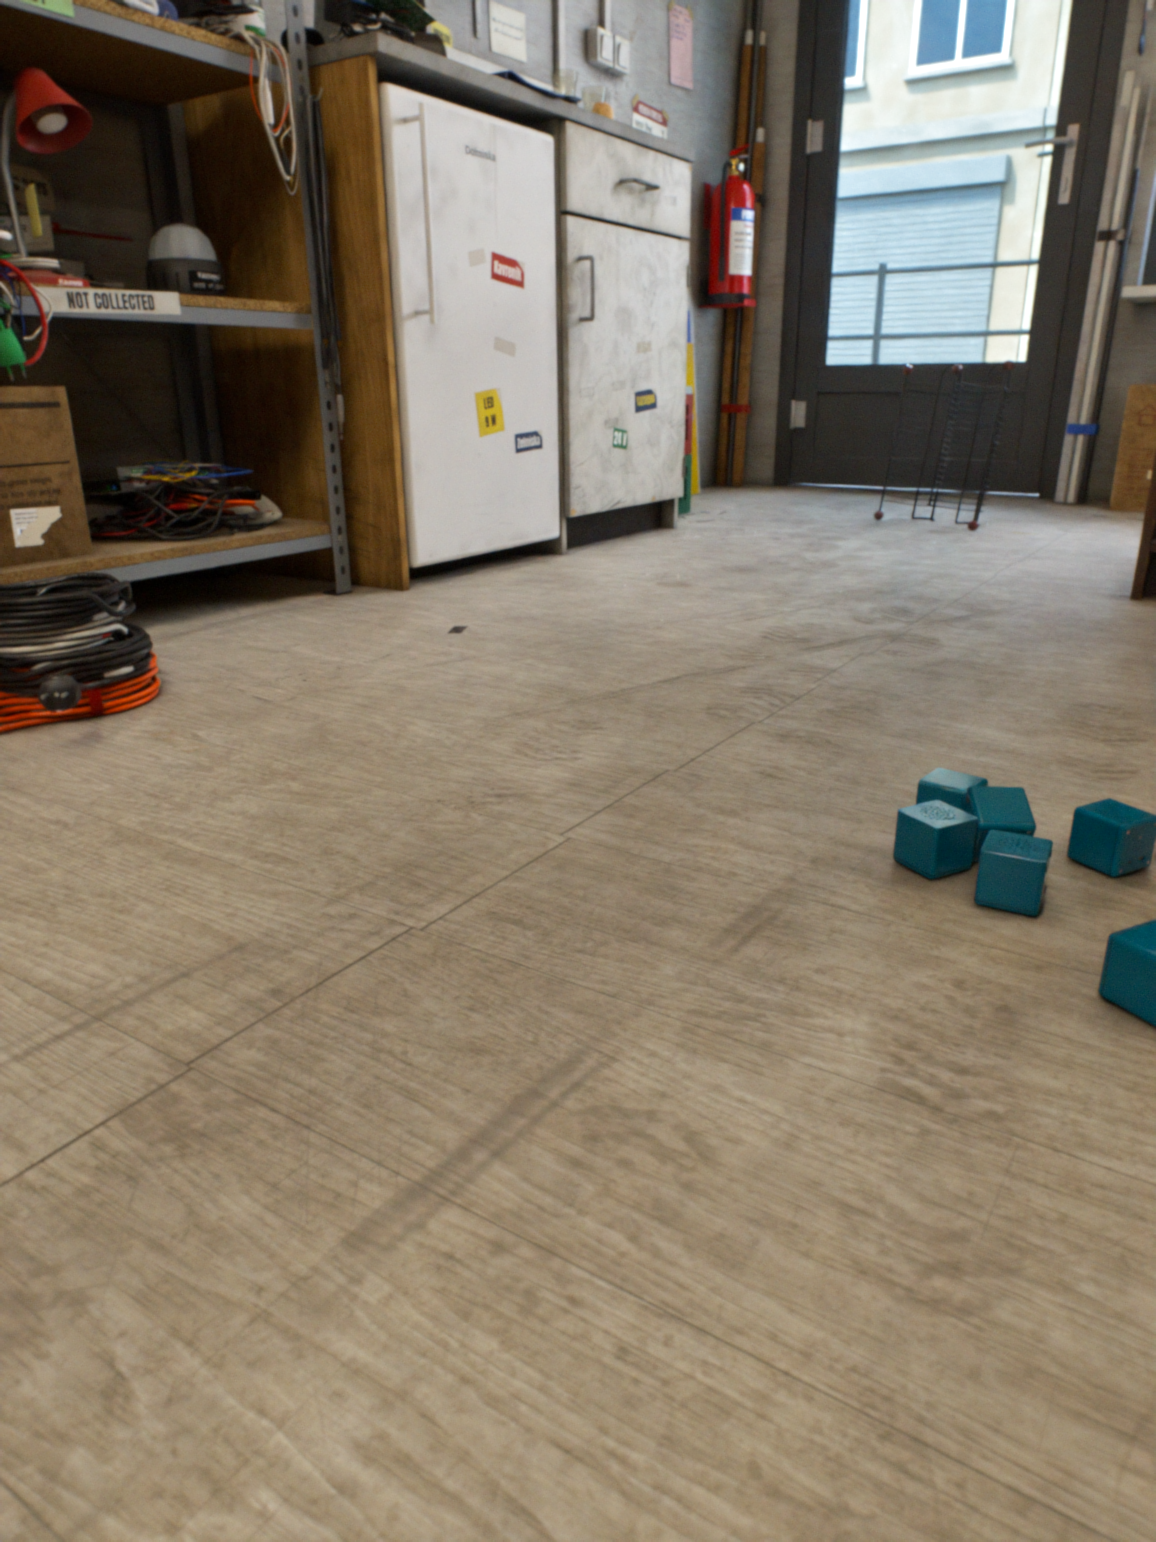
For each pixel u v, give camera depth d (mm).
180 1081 587
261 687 1359
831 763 1071
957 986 673
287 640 1610
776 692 1319
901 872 831
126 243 1899
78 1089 581
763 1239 475
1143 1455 378
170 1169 521
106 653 1217
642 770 1056
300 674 1416
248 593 1982
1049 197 3258
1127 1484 368
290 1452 381
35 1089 581
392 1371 413
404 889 809
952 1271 457
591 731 1176
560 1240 476
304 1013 650
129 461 1983
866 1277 455
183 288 1681
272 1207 496
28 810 967
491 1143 537
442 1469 375
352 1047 616
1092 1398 399
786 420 3905
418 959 710
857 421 3790
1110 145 3127
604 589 1994
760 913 768
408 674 1415
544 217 2122
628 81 3079
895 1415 393
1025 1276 454
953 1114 556
